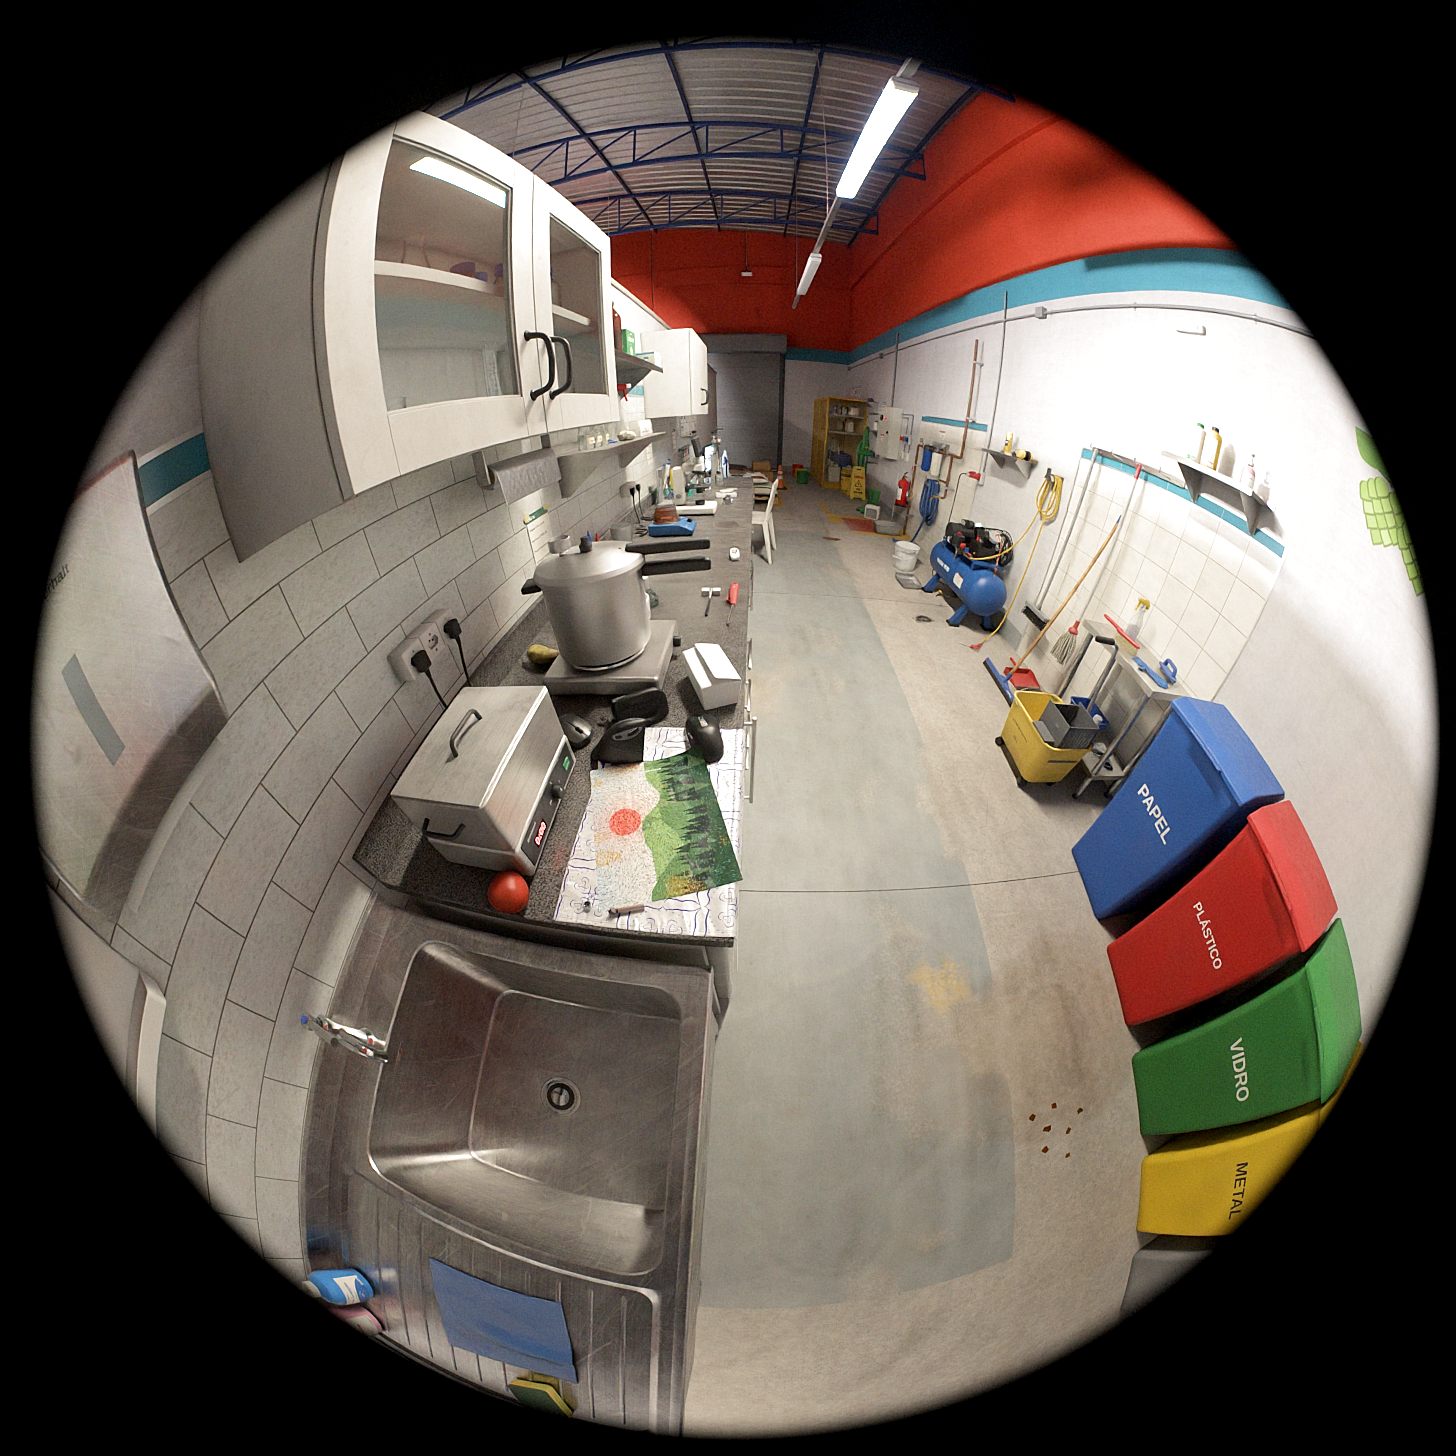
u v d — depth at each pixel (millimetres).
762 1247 567
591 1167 475
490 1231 209
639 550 779
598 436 1081
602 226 3834
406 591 603
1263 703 727
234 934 225
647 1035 694
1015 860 1515
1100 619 1798
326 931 401
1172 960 768
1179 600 1172
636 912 545
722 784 716
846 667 2537
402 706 628
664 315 6031
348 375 160
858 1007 1154
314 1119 211
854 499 6489
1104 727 1698
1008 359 1976
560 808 676
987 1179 631
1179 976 709
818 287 5390
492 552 871
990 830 1638
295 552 335
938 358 3073
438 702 737
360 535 458
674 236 4472
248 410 118
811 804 1779
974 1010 1092
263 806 318
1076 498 1801
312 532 357
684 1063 441
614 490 1680
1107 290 703
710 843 630
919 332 3286
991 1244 424
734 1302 398
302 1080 238
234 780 270
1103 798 1717
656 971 537
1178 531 1075
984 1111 821
